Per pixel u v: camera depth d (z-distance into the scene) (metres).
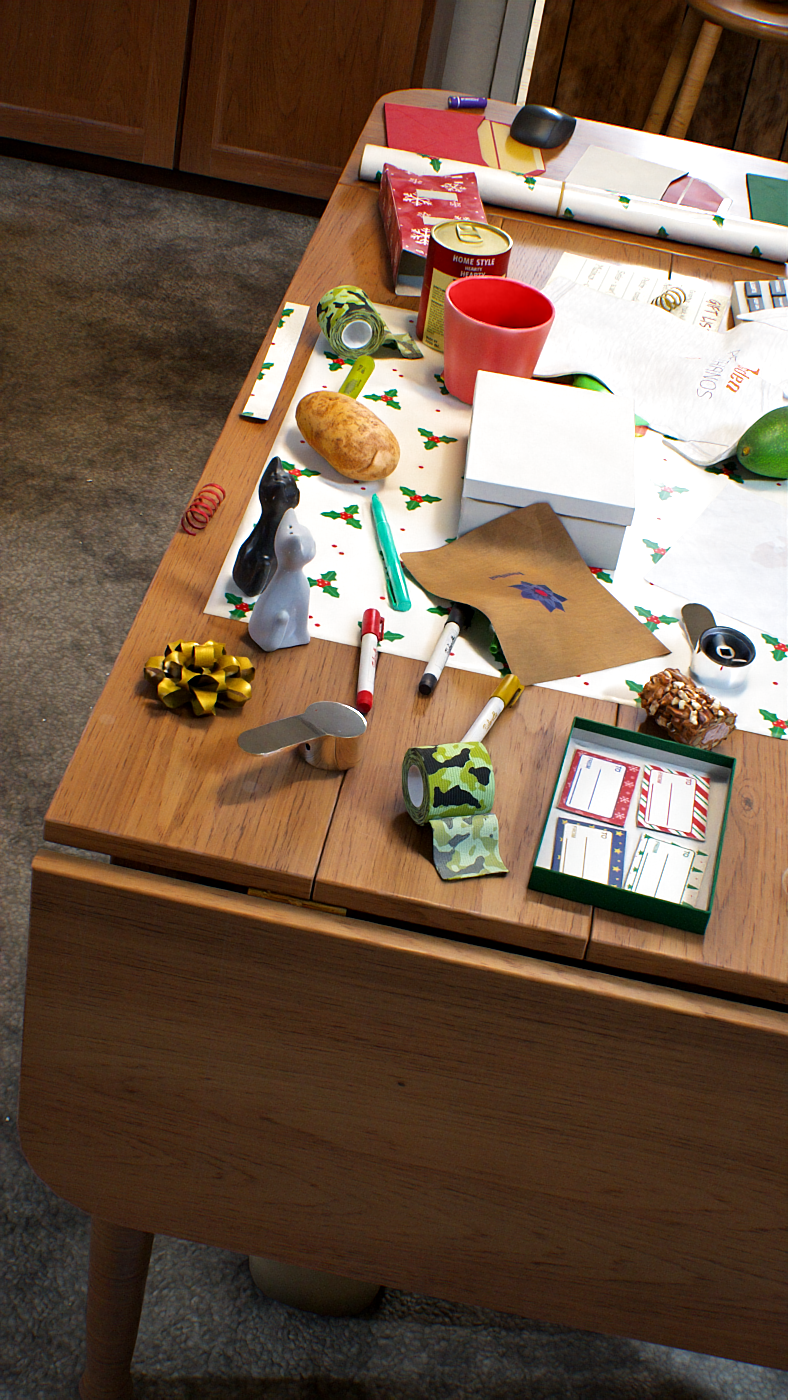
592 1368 2.113
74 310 3.688
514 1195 1.611
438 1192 1.622
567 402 1.947
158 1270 2.130
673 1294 1.650
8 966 2.432
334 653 1.703
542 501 1.821
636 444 2.045
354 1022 1.531
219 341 3.675
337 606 1.754
